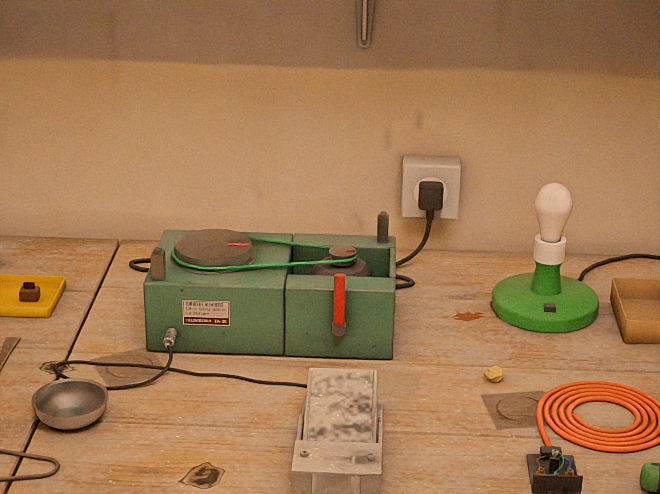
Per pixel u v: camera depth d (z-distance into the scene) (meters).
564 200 1.790
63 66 1.964
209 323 1.726
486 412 1.628
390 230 2.048
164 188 2.037
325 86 1.958
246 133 1.994
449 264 2.006
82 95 1.981
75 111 1.992
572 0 1.889
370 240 1.833
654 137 1.967
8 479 1.482
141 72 1.962
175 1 1.916
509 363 1.737
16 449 1.541
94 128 2.002
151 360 1.732
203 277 1.722
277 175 2.019
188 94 1.973
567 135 1.972
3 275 1.917
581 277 1.958
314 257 1.824
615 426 1.603
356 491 1.445
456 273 1.978
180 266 1.743
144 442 1.558
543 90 1.945
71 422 1.556
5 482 1.483
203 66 1.954
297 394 1.660
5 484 1.480
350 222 2.046
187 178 2.028
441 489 1.481
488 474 1.508
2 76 1.974
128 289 1.916
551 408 1.638
